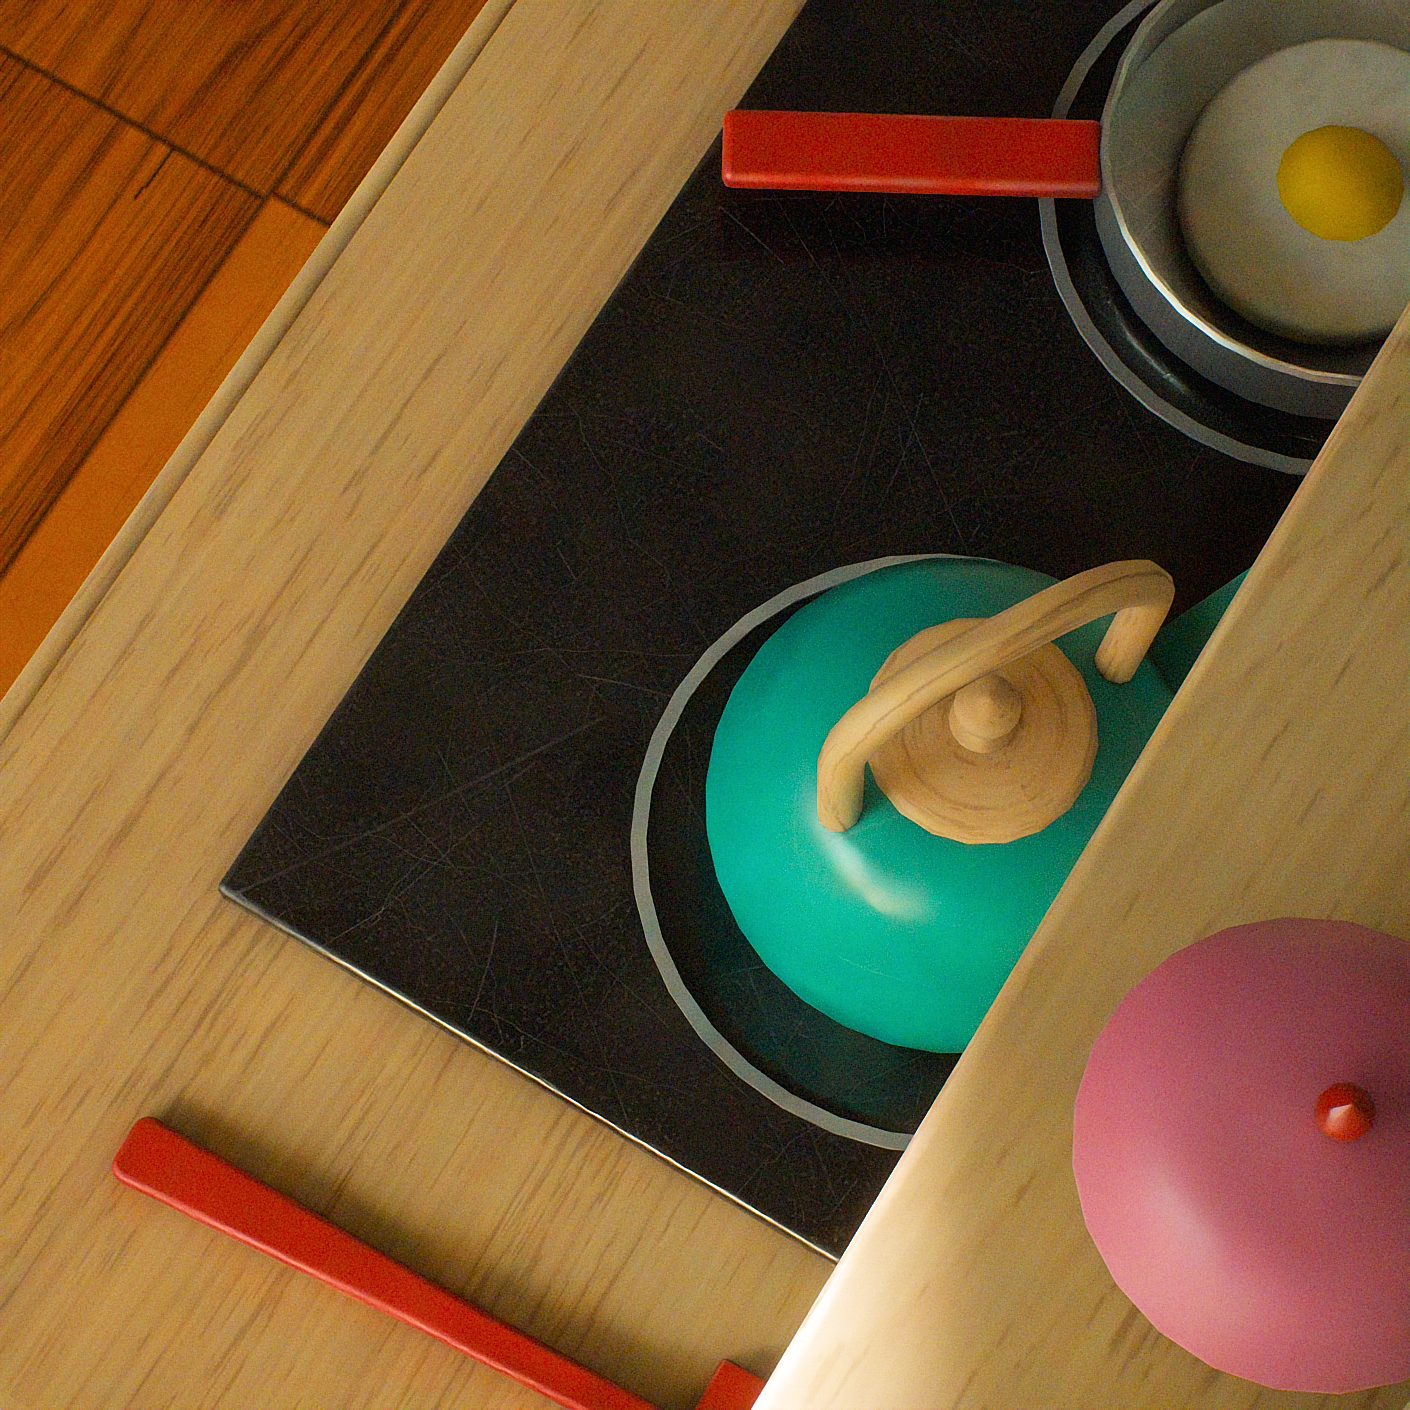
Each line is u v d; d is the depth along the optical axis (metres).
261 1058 0.778
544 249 0.833
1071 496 0.813
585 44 0.848
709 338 0.821
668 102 0.844
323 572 0.810
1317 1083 0.418
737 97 0.845
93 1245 0.766
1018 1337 0.447
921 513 0.811
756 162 0.812
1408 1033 0.422
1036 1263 0.449
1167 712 0.471
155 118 1.456
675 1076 0.773
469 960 0.779
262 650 0.804
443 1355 0.761
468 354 0.825
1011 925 0.717
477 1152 0.774
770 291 0.825
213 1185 0.765
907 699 0.668
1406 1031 0.422
